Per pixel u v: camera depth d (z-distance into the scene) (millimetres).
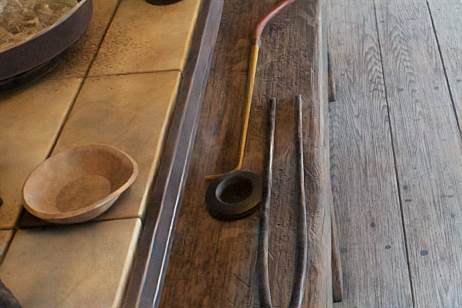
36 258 544
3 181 614
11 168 627
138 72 746
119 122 676
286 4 937
